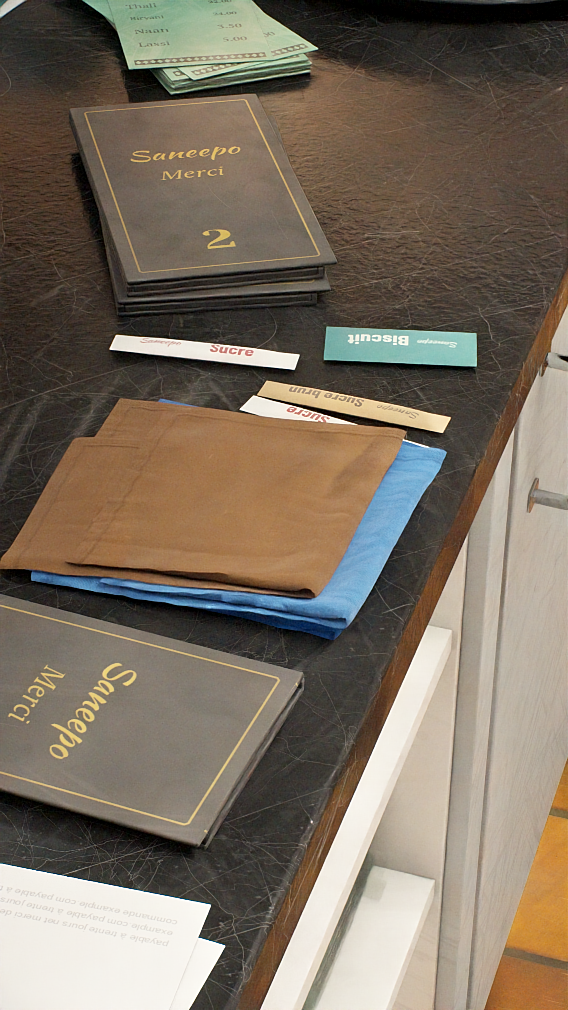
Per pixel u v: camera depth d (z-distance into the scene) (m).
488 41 1.691
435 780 1.685
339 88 1.624
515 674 1.770
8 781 1.025
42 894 0.983
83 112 1.538
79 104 1.598
